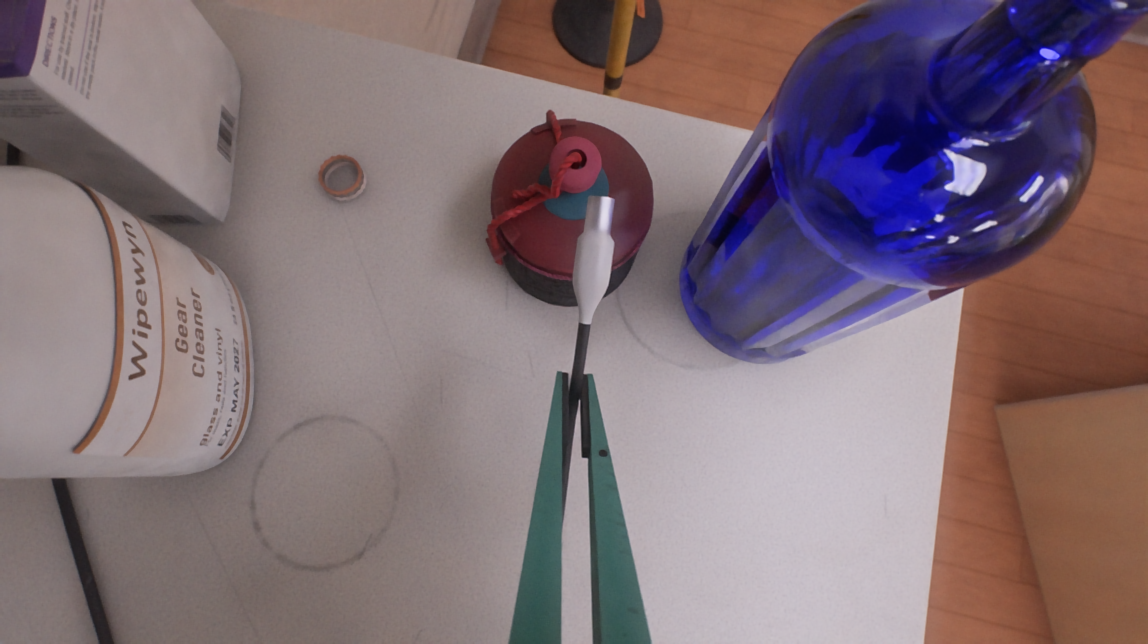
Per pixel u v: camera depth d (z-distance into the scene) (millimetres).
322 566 300
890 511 314
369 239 336
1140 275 1271
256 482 307
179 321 252
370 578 300
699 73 1336
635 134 354
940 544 1147
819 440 321
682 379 325
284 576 299
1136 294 1262
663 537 308
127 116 256
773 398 325
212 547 300
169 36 284
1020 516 1162
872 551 310
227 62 336
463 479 311
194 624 293
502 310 330
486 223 340
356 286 330
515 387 321
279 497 306
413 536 304
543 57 1332
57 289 197
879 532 312
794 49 1356
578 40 1321
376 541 303
